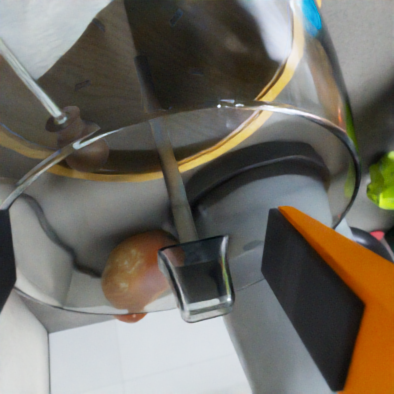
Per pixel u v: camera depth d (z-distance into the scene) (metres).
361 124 0.374
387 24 0.286
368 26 0.283
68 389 0.555
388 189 0.394
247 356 0.312
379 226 0.586
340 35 0.283
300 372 0.280
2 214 0.067
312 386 0.274
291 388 0.281
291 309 0.067
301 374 0.280
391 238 0.599
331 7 0.262
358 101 0.346
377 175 0.403
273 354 0.294
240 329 0.320
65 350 0.586
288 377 0.284
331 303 0.054
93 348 0.591
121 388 0.561
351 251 0.060
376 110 0.363
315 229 0.067
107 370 0.574
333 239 0.064
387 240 0.608
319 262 0.058
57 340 0.594
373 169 0.417
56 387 0.556
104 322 0.615
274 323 0.299
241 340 0.318
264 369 0.297
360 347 0.050
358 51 0.299
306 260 0.061
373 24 0.282
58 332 0.601
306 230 0.067
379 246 0.425
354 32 0.284
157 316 0.627
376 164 0.421
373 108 0.359
